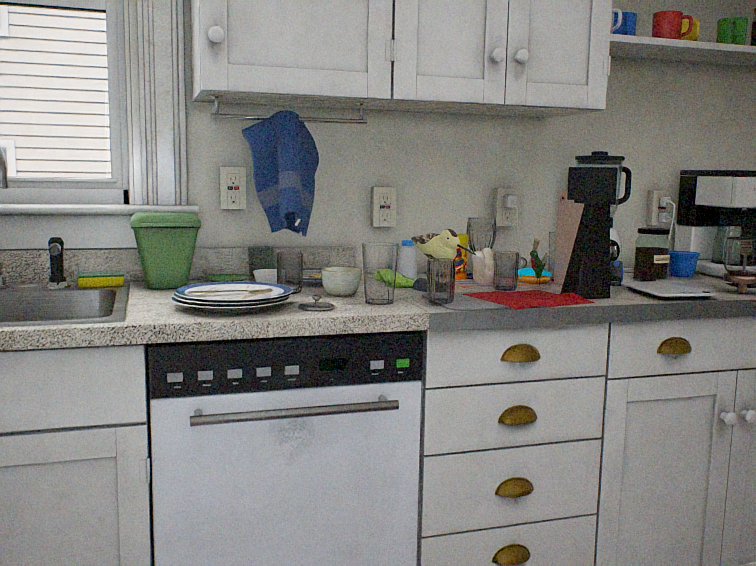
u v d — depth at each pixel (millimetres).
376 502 1698
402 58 1850
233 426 1572
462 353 1709
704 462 1980
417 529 1743
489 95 1933
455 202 2295
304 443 1625
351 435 1656
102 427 1500
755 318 1952
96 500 1515
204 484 1571
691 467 1969
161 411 1522
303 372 1597
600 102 2034
